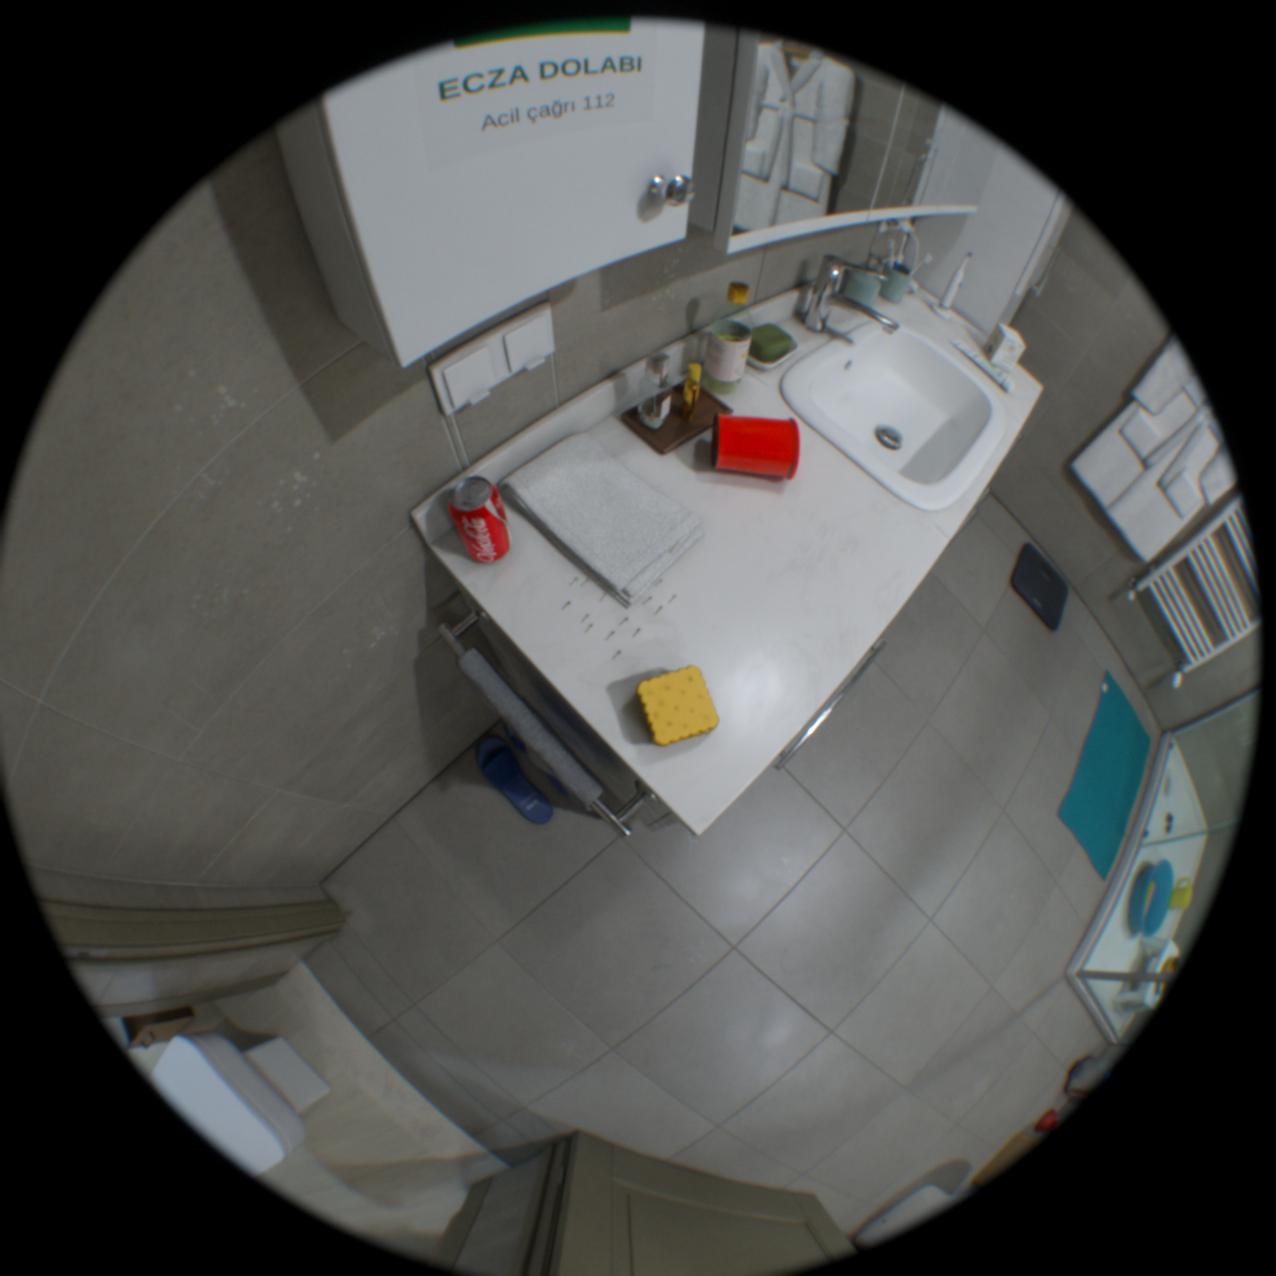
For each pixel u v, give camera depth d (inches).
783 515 28.84
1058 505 61.02
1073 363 42.33
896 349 37.82
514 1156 40.85
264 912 36.49
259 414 14.47
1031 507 66.45
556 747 28.51
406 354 12.43
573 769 28.11
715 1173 40.10
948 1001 47.44
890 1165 37.82
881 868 54.09
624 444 30.25
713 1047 47.23
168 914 23.37
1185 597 41.54
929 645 63.03
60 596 10.26
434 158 7.39
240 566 18.70
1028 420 56.42
